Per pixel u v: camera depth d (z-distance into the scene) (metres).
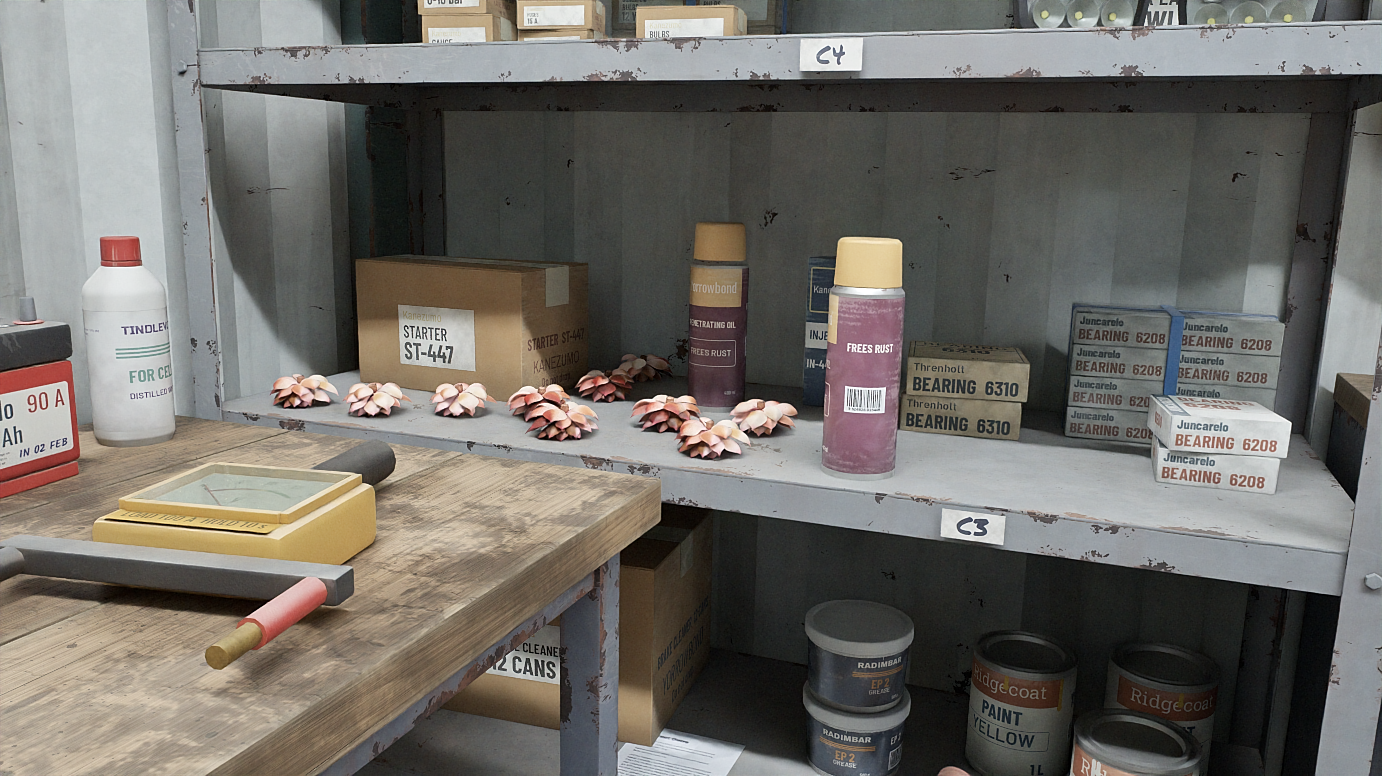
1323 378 1.141
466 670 0.713
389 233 1.424
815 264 1.192
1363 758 0.790
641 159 1.378
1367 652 0.777
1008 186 1.213
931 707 1.291
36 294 1.043
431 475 0.909
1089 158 1.191
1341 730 0.792
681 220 1.397
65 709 0.507
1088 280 1.220
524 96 1.395
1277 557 0.791
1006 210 1.218
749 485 0.932
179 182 1.095
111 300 0.944
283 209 1.334
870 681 1.096
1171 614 1.248
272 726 0.496
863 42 0.832
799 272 1.318
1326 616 1.069
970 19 1.217
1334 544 0.788
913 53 0.820
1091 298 1.224
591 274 1.420
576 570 0.777
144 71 1.095
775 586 1.404
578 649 0.910
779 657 1.420
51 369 0.852
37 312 1.046
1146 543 0.822
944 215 1.274
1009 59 0.796
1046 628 1.302
